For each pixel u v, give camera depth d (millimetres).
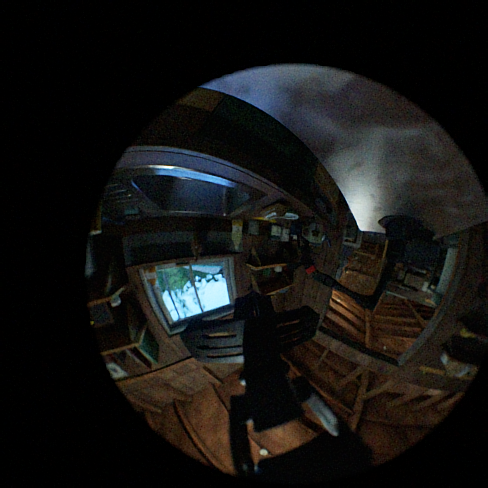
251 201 278
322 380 1230
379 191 154
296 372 1267
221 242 570
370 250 4544
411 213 157
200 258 437
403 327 2060
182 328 416
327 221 491
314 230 542
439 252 413
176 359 325
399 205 160
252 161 118
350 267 5053
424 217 128
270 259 1008
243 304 101
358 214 343
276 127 111
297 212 384
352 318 3229
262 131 101
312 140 77
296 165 238
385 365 571
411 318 2326
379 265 4288
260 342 66
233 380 877
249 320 68
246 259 783
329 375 1332
